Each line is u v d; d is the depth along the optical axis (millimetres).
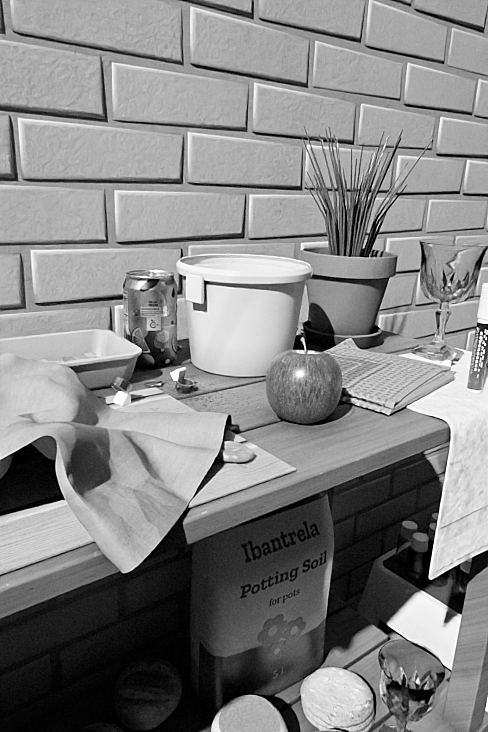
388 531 1375
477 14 1085
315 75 894
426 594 1155
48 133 678
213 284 663
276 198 910
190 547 995
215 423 511
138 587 947
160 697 869
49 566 349
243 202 873
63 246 727
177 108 769
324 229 990
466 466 619
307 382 543
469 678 854
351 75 939
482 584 812
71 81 678
